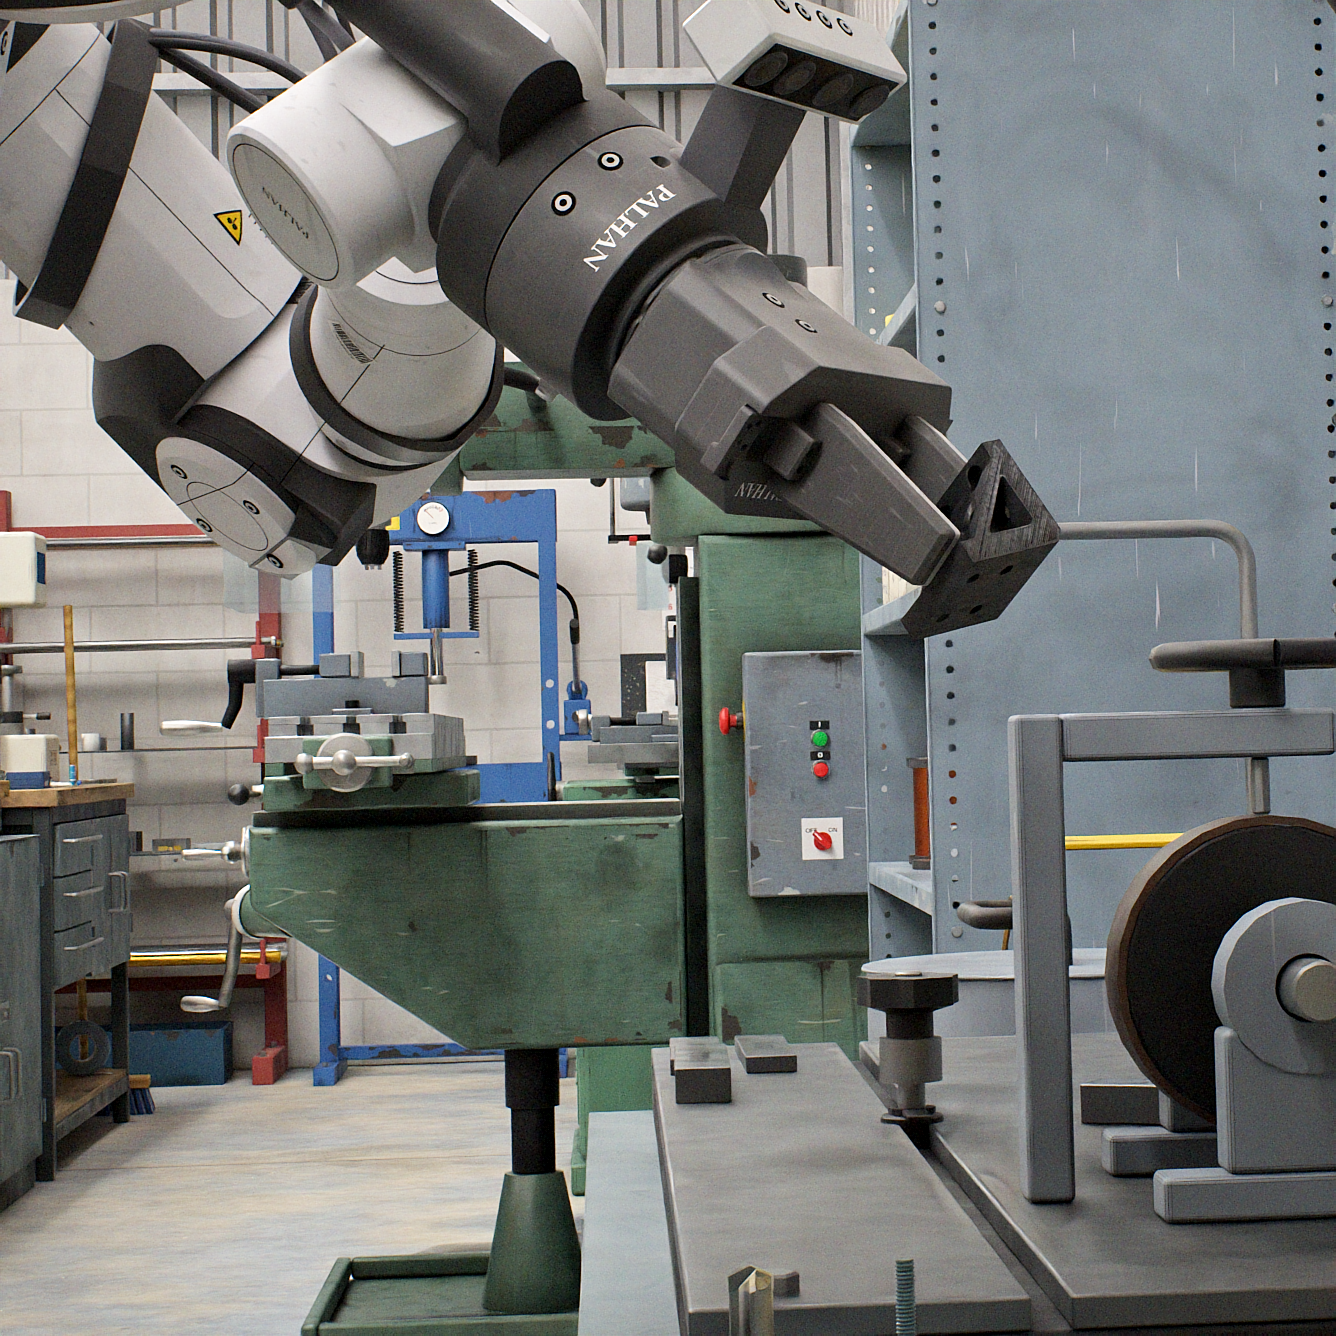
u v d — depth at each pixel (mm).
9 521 10246
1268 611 3365
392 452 1307
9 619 8835
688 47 10604
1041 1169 1403
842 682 5057
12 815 7744
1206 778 3350
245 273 1354
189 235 1340
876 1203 1416
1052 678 3345
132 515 10358
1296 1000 1317
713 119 1086
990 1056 2046
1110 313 3372
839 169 10652
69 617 8955
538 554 10037
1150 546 3361
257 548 1368
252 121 1116
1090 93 3385
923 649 4171
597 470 5260
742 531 5138
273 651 10165
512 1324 4904
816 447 1036
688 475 1045
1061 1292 1202
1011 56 3381
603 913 5109
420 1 1092
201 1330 5663
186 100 10479
